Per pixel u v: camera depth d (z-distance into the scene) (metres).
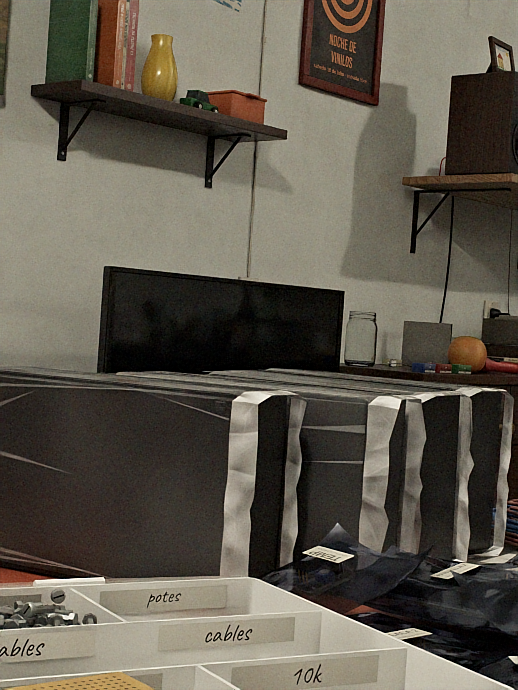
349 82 3.284
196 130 2.836
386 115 3.428
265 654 0.503
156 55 2.651
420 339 3.440
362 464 0.682
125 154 2.728
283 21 3.087
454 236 3.718
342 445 0.688
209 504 0.643
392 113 3.448
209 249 2.943
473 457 0.835
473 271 3.809
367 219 3.394
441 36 3.601
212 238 2.948
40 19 2.534
